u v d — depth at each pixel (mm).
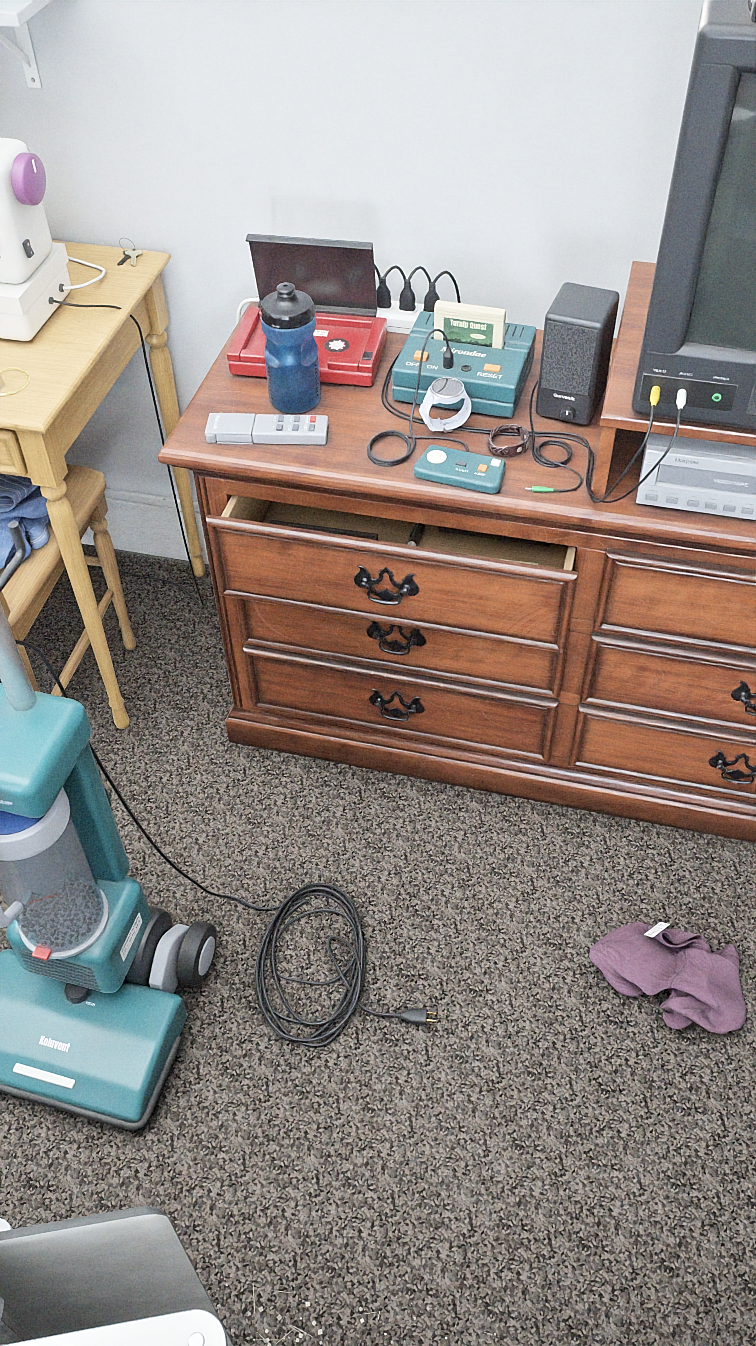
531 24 1610
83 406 1866
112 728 2268
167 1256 945
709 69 1142
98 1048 1739
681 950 1915
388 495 1643
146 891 2019
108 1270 947
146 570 2570
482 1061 1802
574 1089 1769
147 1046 1734
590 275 1863
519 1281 1592
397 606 1757
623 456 1658
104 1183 1691
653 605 1705
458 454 1642
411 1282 1594
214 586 1930
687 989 1822
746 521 1558
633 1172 1685
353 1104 1761
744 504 1534
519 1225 1640
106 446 2414
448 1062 1802
